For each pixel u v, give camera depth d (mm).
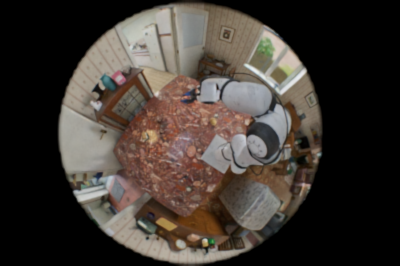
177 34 630
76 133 257
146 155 766
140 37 1236
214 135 830
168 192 668
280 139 107
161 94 972
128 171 706
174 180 707
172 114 890
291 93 707
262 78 1100
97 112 462
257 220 366
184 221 612
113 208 948
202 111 903
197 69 1820
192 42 942
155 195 650
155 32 750
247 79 1407
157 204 708
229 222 771
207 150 775
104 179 1262
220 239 392
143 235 298
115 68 461
